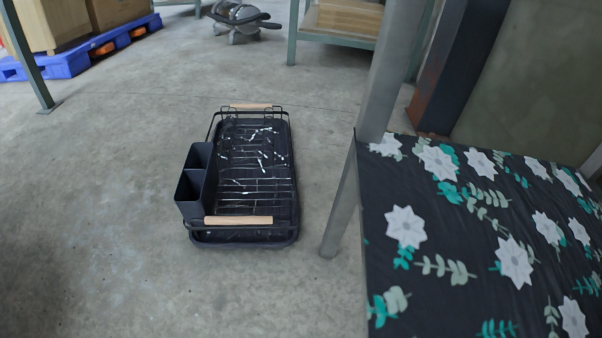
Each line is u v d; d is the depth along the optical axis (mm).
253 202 586
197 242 470
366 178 240
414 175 249
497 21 563
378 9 1360
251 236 523
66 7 918
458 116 817
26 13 772
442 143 299
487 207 223
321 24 1183
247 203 582
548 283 157
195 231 468
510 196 237
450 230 200
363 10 1216
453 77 717
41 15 794
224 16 1408
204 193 441
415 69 1263
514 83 536
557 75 389
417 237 193
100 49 1213
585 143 321
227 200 582
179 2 1949
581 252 179
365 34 1185
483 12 555
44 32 863
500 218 213
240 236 520
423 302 152
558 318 131
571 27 331
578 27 313
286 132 767
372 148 275
